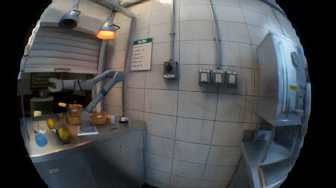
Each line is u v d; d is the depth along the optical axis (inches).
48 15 10.35
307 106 6.77
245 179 26.33
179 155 37.29
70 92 113.57
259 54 21.45
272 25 19.12
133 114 44.03
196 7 31.58
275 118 13.07
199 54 33.13
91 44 39.23
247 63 27.04
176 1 34.29
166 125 38.71
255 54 25.39
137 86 42.59
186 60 34.91
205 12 30.58
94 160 21.09
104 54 49.01
